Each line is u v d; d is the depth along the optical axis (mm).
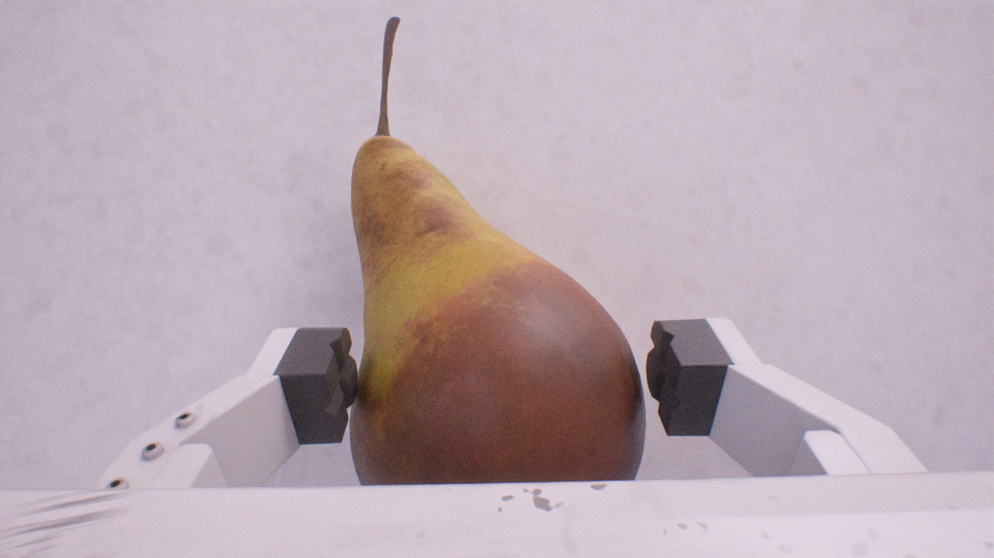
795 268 161
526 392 91
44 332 164
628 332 160
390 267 123
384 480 99
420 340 101
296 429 100
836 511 56
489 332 96
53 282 166
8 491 63
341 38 172
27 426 161
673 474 156
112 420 161
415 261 119
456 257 114
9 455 160
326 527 56
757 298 161
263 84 171
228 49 173
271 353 98
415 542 55
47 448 160
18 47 174
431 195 132
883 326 159
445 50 171
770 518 56
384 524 56
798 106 167
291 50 172
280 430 96
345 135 169
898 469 70
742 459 95
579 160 166
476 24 172
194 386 161
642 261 163
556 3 172
